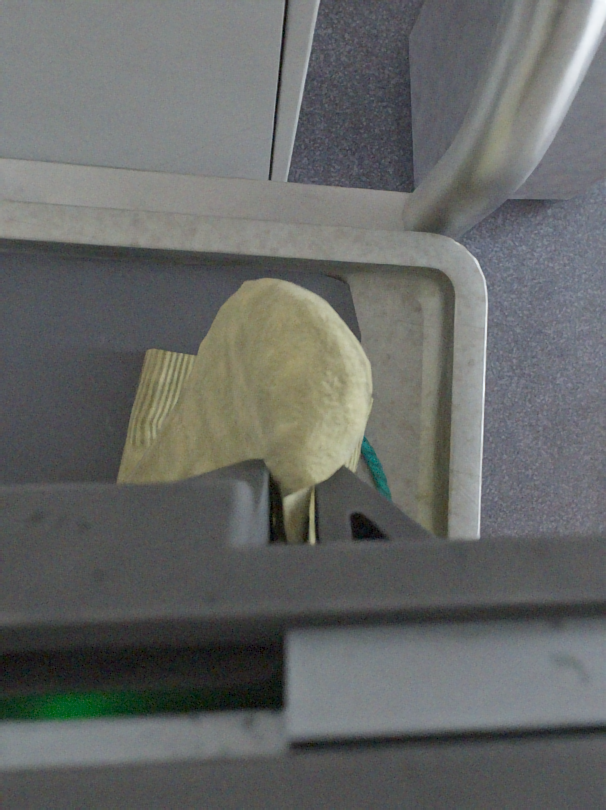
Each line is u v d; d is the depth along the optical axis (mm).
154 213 163
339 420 92
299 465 88
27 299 170
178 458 141
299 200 193
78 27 325
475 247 1086
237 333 115
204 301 178
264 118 426
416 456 193
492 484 1101
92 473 174
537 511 1117
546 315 1111
